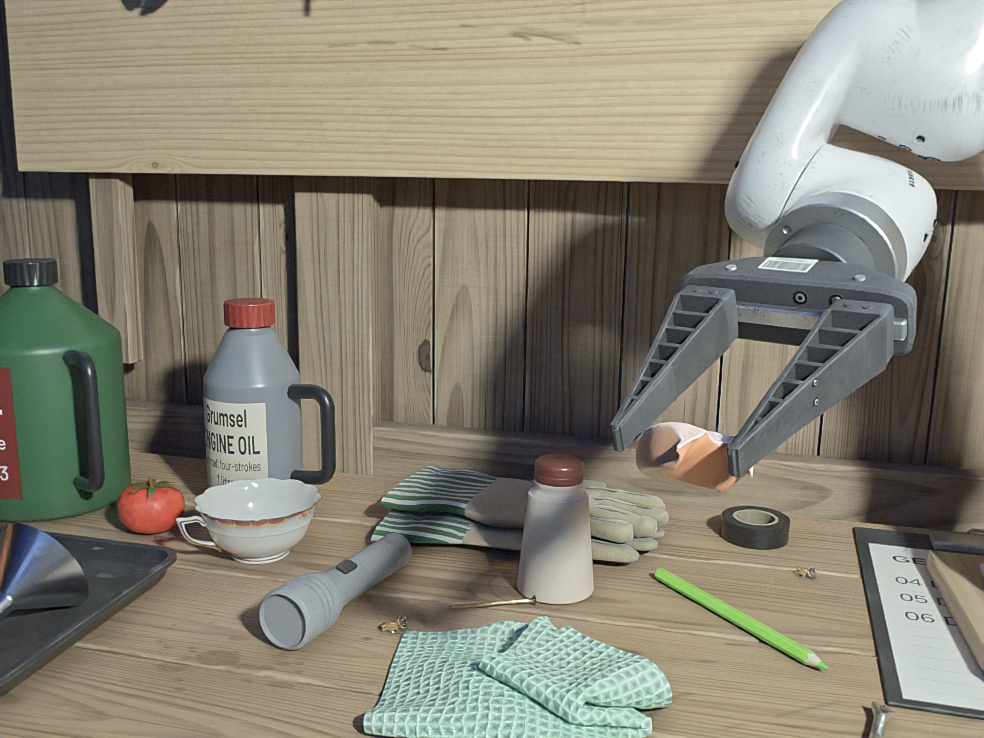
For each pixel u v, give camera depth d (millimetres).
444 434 1053
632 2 867
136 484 854
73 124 1031
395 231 1052
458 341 1061
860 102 561
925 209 543
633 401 431
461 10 906
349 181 1016
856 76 553
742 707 594
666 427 408
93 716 572
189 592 742
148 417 1142
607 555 794
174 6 975
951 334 935
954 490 933
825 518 970
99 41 1003
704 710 591
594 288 1012
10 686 588
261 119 977
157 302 1143
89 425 840
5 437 853
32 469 863
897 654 654
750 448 392
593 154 904
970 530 874
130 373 1173
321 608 654
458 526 846
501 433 1055
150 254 1132
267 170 987
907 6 546
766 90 855
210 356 1141
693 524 903
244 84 974
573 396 1042
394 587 757
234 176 1085
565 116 903
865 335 435
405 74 931
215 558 806
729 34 853
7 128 1144
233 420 871
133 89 1005
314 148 970
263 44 960
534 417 1058
